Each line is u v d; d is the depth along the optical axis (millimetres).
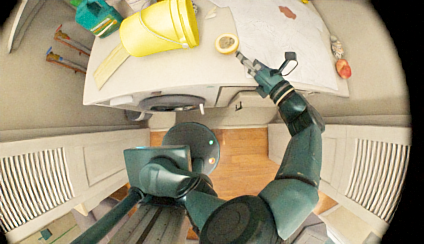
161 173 361
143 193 457
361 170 143
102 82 388
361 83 161
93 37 541
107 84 397
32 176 161
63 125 434
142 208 361
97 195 724
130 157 458
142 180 374
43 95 282
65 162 353
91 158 531
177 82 362
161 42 263
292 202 80
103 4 224
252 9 307
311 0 221
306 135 131
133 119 1091
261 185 1191
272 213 88
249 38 321
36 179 175
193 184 293
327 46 264
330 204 1007
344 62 198
